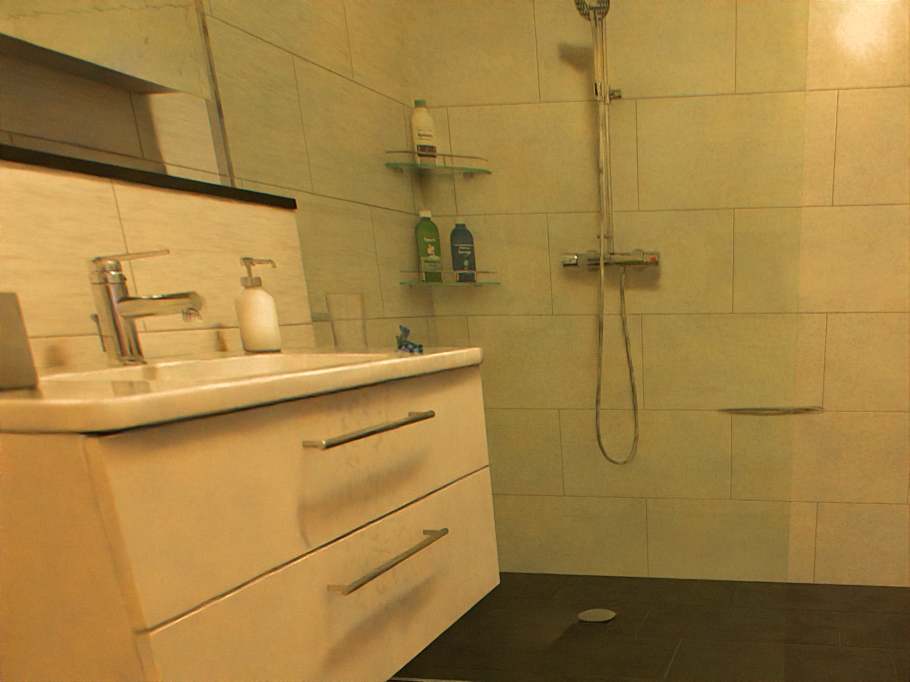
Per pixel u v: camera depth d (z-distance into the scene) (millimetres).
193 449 957
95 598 898
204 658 991
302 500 1164
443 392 1579
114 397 848
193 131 1792
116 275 1270
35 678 949
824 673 2345
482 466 1779
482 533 1796
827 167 2600
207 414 958
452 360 1573
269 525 1096
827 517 2993
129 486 871
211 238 1631
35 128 1439
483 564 1810
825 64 2504
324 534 1220
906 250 2651
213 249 1637
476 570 1774
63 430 828
